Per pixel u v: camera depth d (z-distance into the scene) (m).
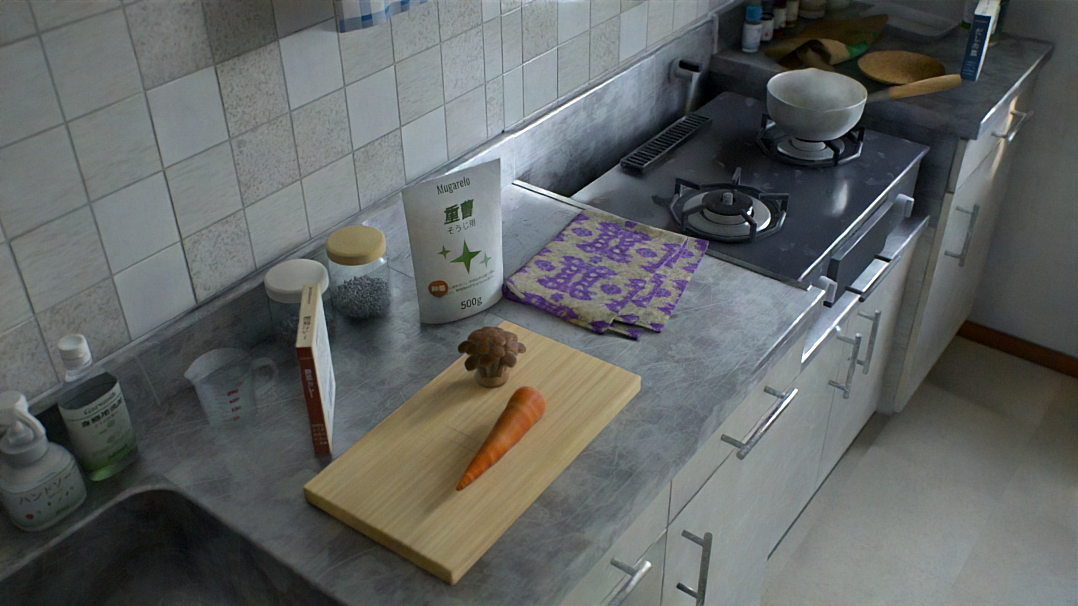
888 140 2.104
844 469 2.518
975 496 2.442
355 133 1.544
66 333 1.260
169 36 1.233
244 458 1.303
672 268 1.632
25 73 1.107
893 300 2.288
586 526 1.202
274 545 1.186
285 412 1.373
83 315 1.270
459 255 1.479
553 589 1.137
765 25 2.382
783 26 2.442
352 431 1.342
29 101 1.121
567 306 1.539
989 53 2.360
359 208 1.610
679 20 2.224
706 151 2.070
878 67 2.275
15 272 1.177
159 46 1.227
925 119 2.134
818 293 1.582
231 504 1.239
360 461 1.261
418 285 1.494
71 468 1.207
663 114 2.280
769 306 1.561
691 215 1.860
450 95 1.692
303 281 1.412
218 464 1.294
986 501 2.429
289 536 1.197
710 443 1.452
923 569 2.266
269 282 1.411
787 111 1.984
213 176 1.358
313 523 1.213
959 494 2.447
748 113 2.212
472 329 1.520
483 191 1.467
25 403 1.148
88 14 1.142
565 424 1.313
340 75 1.478
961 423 2.650
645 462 1.288
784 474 2.046
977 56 2.200
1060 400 2.719
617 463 1.290
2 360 1.202
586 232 1.707
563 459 1.268
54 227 1.197
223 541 1.241
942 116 2.110
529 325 1.524
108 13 1.160
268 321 1.498
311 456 1.305
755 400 1.552
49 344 1.246
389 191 1.651
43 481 1.180
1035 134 2.560
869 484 2.476
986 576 2.249
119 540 1.268
